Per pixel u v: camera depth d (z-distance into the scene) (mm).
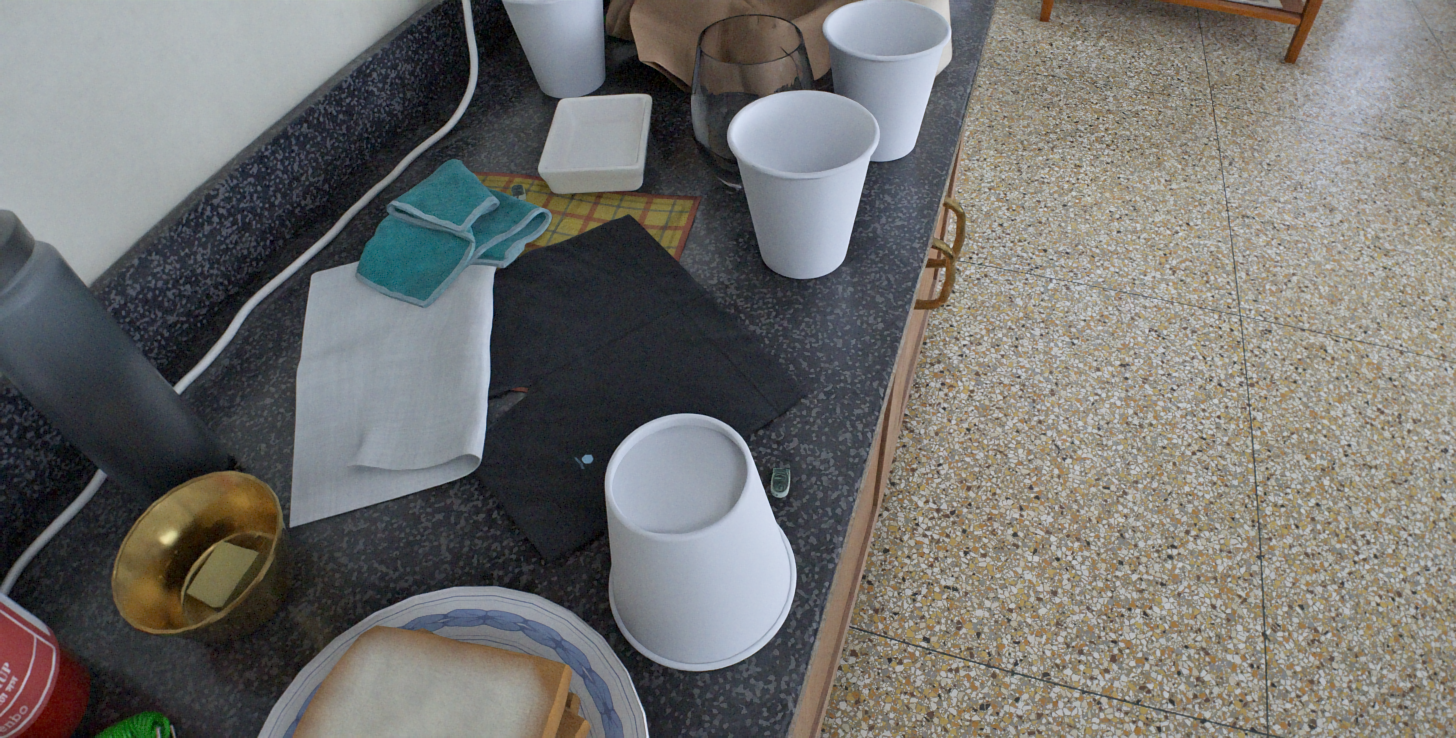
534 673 298
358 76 581
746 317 487
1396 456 1393
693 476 311
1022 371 1562
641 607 324
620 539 300
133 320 445
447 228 519
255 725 327
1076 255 1784
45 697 297
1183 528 1320
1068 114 2173
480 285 493
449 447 418
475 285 494
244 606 333
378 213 569
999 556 1299
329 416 442
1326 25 2556
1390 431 1432
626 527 289
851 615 1134
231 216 500
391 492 408
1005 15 2581
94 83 401
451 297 495
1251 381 1527
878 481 1133
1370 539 1284
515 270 514
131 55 419
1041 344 1608
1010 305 1684
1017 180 1976
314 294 511
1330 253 1772
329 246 546
